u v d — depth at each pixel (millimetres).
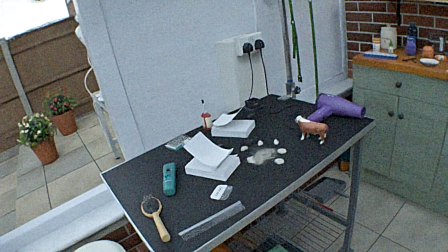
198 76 1333
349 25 1871
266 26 1463
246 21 1396
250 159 928
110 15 1000
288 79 1356
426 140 1358
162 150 1130
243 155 984
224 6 1291
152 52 1158
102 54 1019
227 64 1313
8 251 983
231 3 1308
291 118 1172
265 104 1356
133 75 1141
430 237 1345
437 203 1463
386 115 1511
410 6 1441
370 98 1555
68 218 1129
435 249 1267
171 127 1332
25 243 1028
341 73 2046
